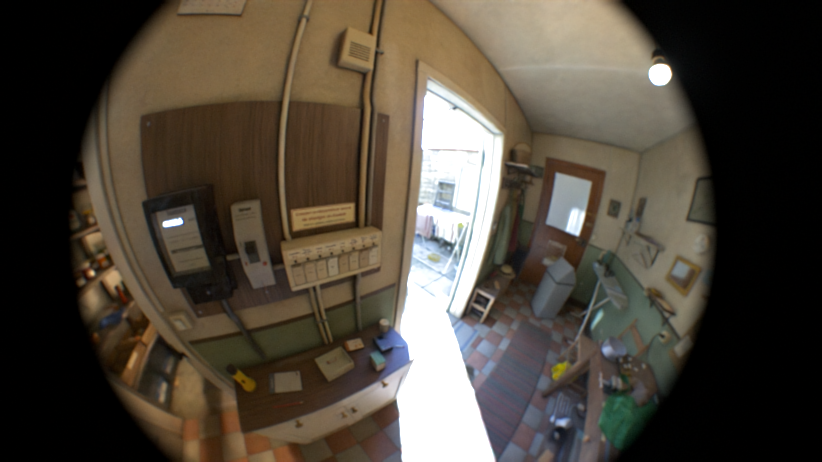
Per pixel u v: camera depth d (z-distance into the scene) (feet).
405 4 1.074
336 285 2.018
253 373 1.294
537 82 2.575
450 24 1.585
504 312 6.092
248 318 1.348
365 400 1.917
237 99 0.772
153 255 0.561
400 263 2.626
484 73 2.564
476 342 4.820
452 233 8.904
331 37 0.954
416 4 1.134
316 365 1.743
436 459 1.424
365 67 1.217
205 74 0.481
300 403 1.156
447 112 28.241
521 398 2.439
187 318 0.799
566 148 5.163
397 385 2.458
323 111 1.245
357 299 2.224
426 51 1.612
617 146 2.911
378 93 1.533
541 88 2.742
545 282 5.554
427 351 4.635
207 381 1.795
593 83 1.374
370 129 1.593
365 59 1.163
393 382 2.227
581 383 1.971
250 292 1.282
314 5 0.653
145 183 0.410
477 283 5.872
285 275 1.505
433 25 1.450
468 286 5.541
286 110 1.014
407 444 1.841
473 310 6.339
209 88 0.565
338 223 1.728
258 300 1.354
